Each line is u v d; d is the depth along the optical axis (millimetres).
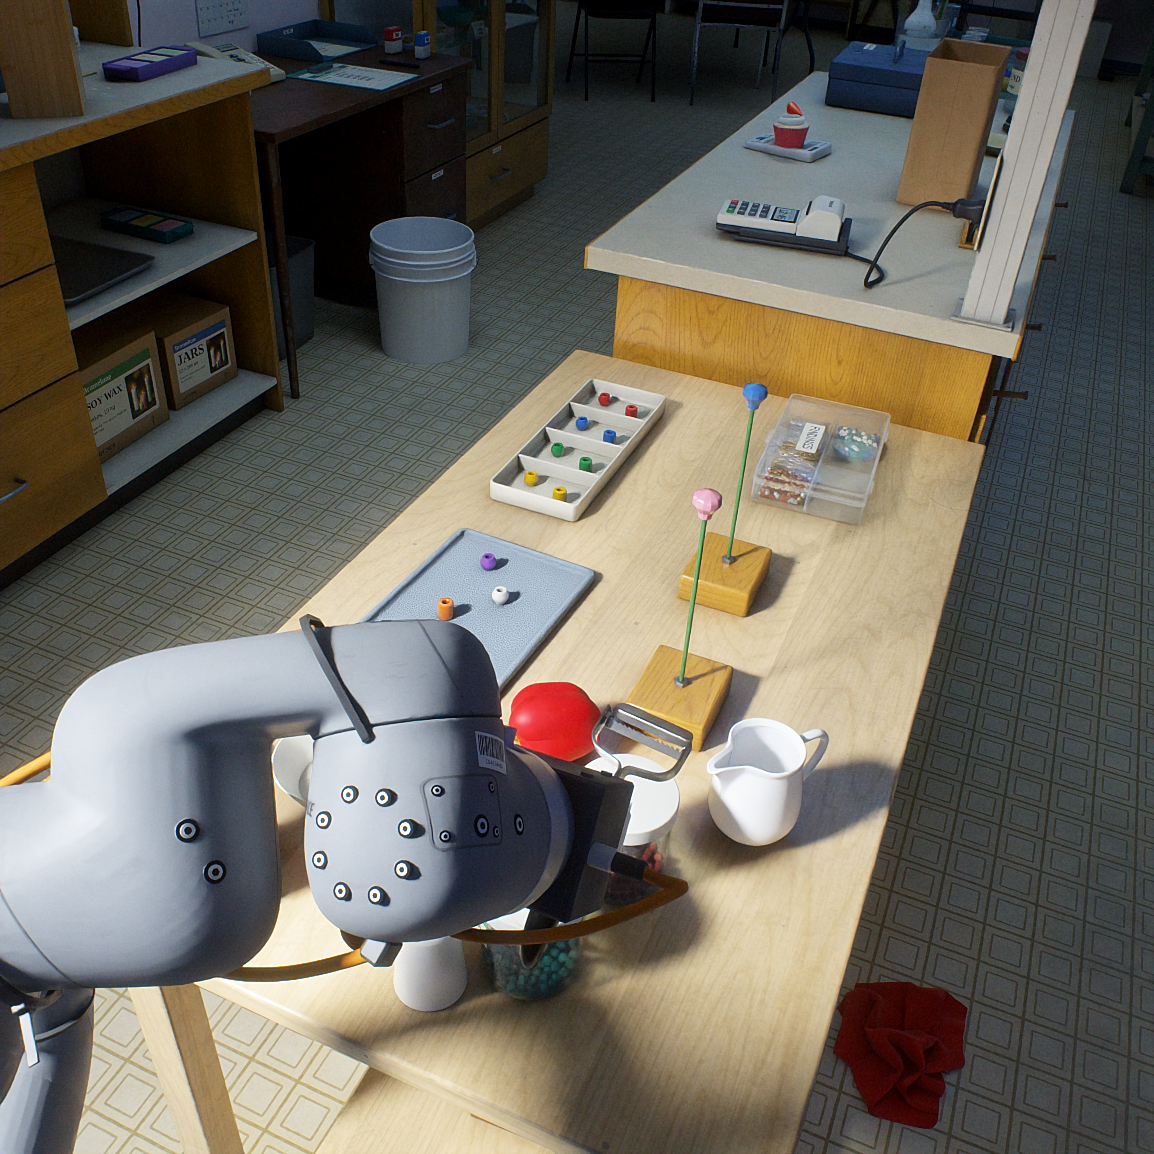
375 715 406
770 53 7451
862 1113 1535
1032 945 1775
